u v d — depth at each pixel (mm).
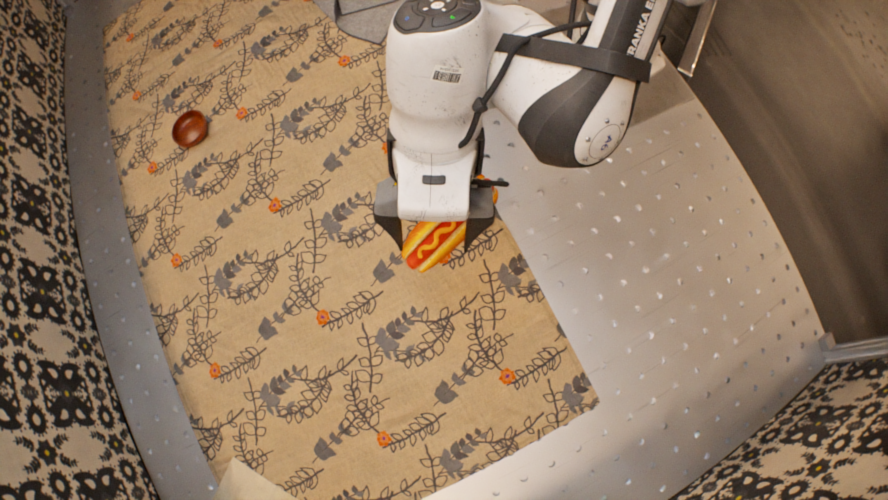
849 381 615
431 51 344
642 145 846
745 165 1633
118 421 726
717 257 807
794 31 1811
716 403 737
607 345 767
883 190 1609
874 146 1663
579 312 781
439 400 753
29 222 670
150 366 770
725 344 760
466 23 336
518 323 778
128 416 748
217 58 912
